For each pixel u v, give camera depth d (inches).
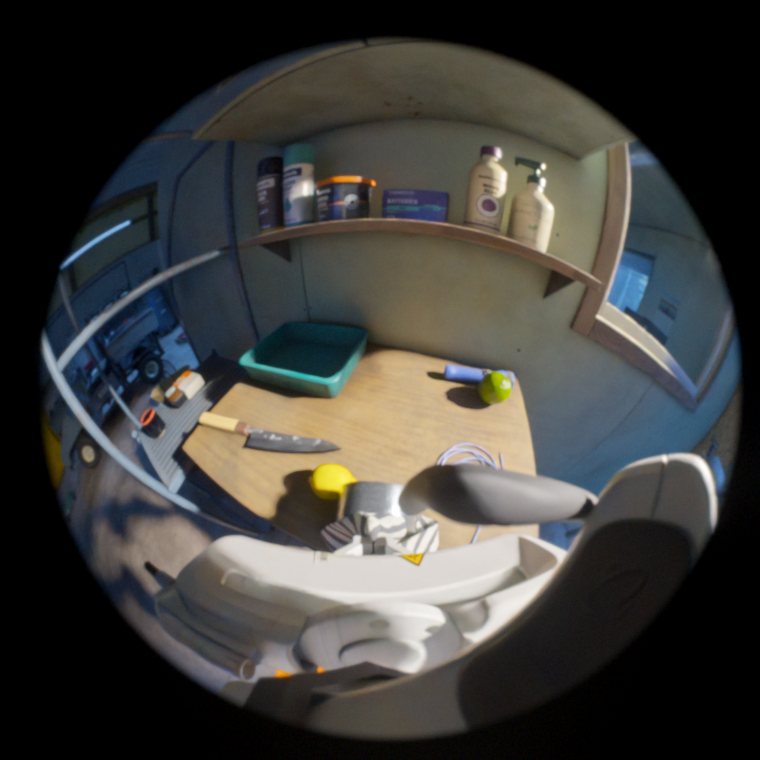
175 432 16.26
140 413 46.16
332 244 15.77
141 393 54.87
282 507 9.41
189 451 10.52
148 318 48.01
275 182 8.79
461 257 13.87
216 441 11.75
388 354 20.86
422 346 20.96
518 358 18.15
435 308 17.75
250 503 9.13
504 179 6.12
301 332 21.54
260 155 8.24
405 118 5.60
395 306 18.79
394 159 9.05
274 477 10.70
